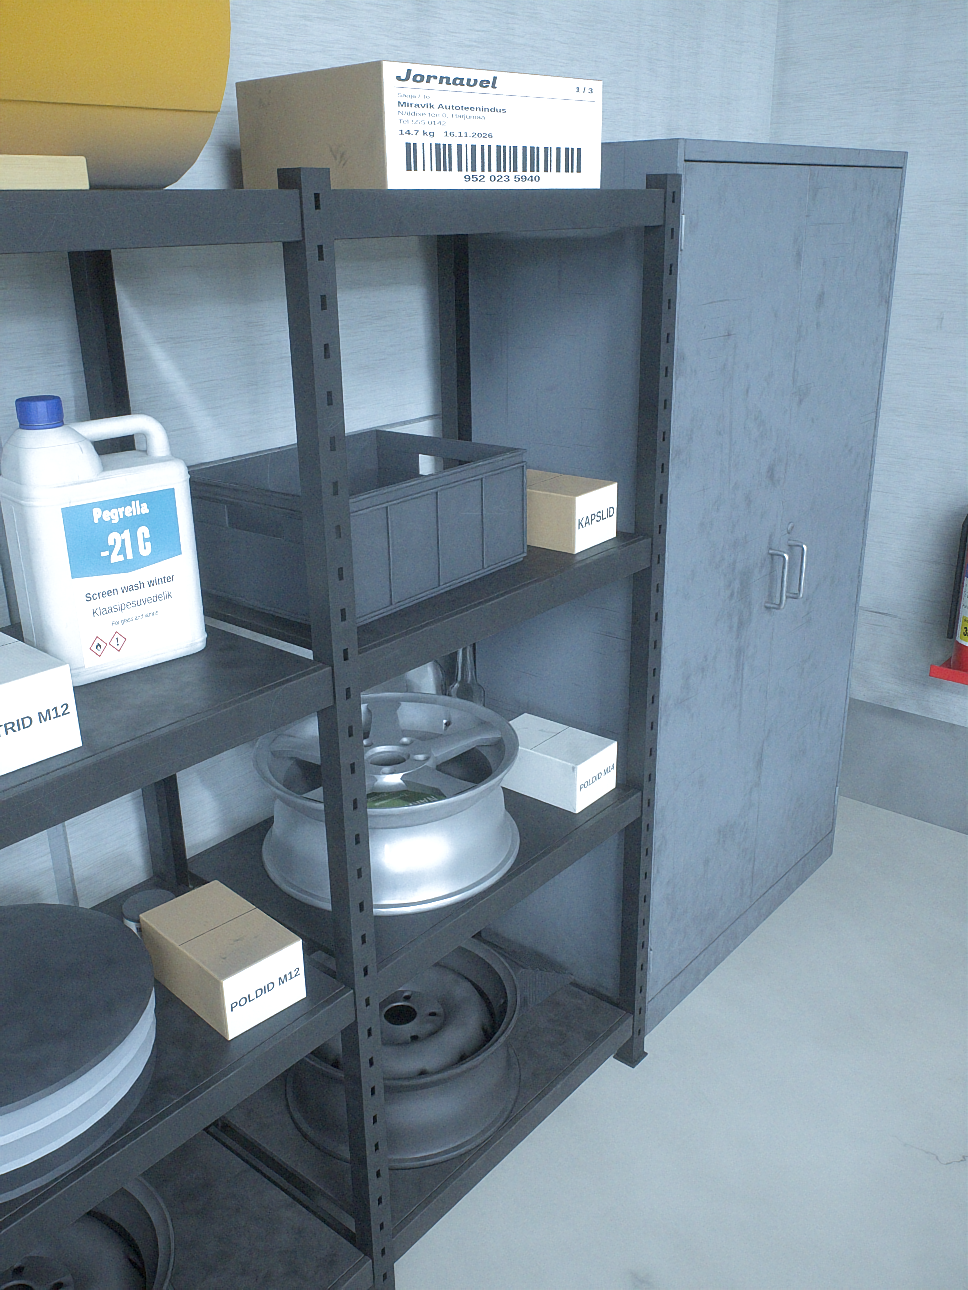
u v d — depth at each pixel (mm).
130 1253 1547
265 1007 1447
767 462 2150
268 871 1766
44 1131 1223
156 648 1343
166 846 1785
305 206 1163
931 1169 1968
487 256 1978
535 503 1770
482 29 1986
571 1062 2058
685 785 2184
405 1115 1831
